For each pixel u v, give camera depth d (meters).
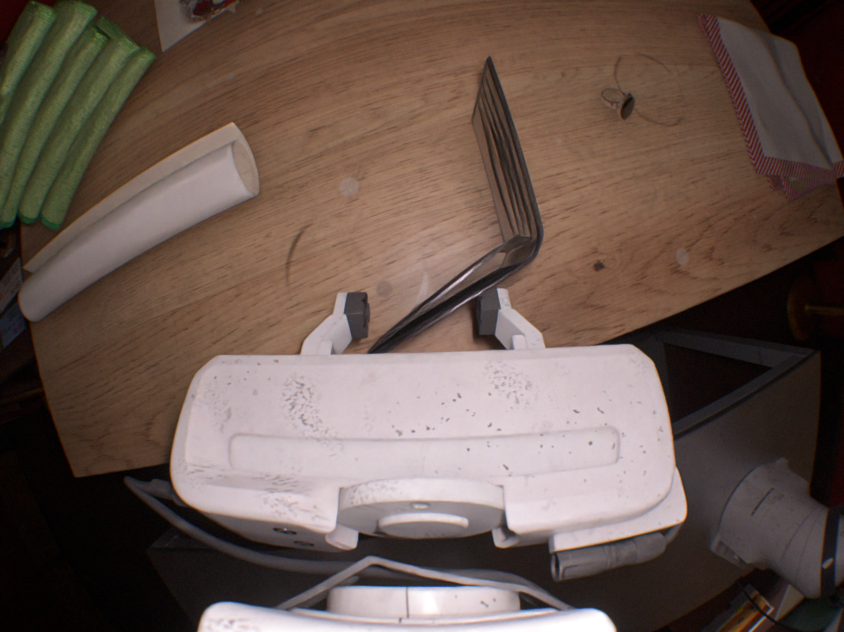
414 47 0.261
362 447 0.133
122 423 0.284
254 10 0.258
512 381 0.146
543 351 0.156
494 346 0.275
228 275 0.274
